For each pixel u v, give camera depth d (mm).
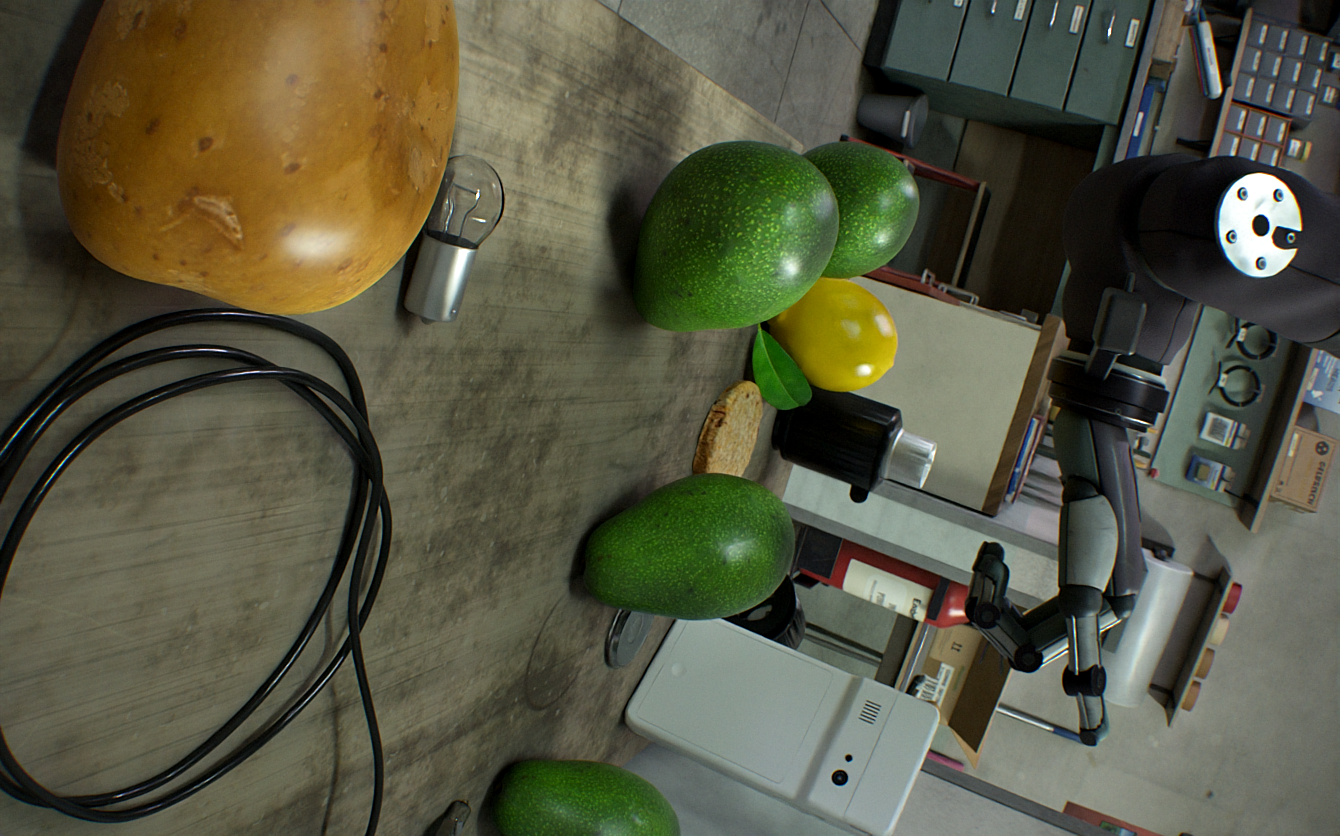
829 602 3646
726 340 518
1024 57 2778
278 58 142
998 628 506
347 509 284
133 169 140
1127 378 475
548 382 366
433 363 299
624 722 577
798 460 649
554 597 432
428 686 358
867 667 3599
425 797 383
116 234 146
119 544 210
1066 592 476
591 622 480
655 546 423
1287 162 2893
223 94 139
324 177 152
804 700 553
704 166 337
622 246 382
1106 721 470
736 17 2137
